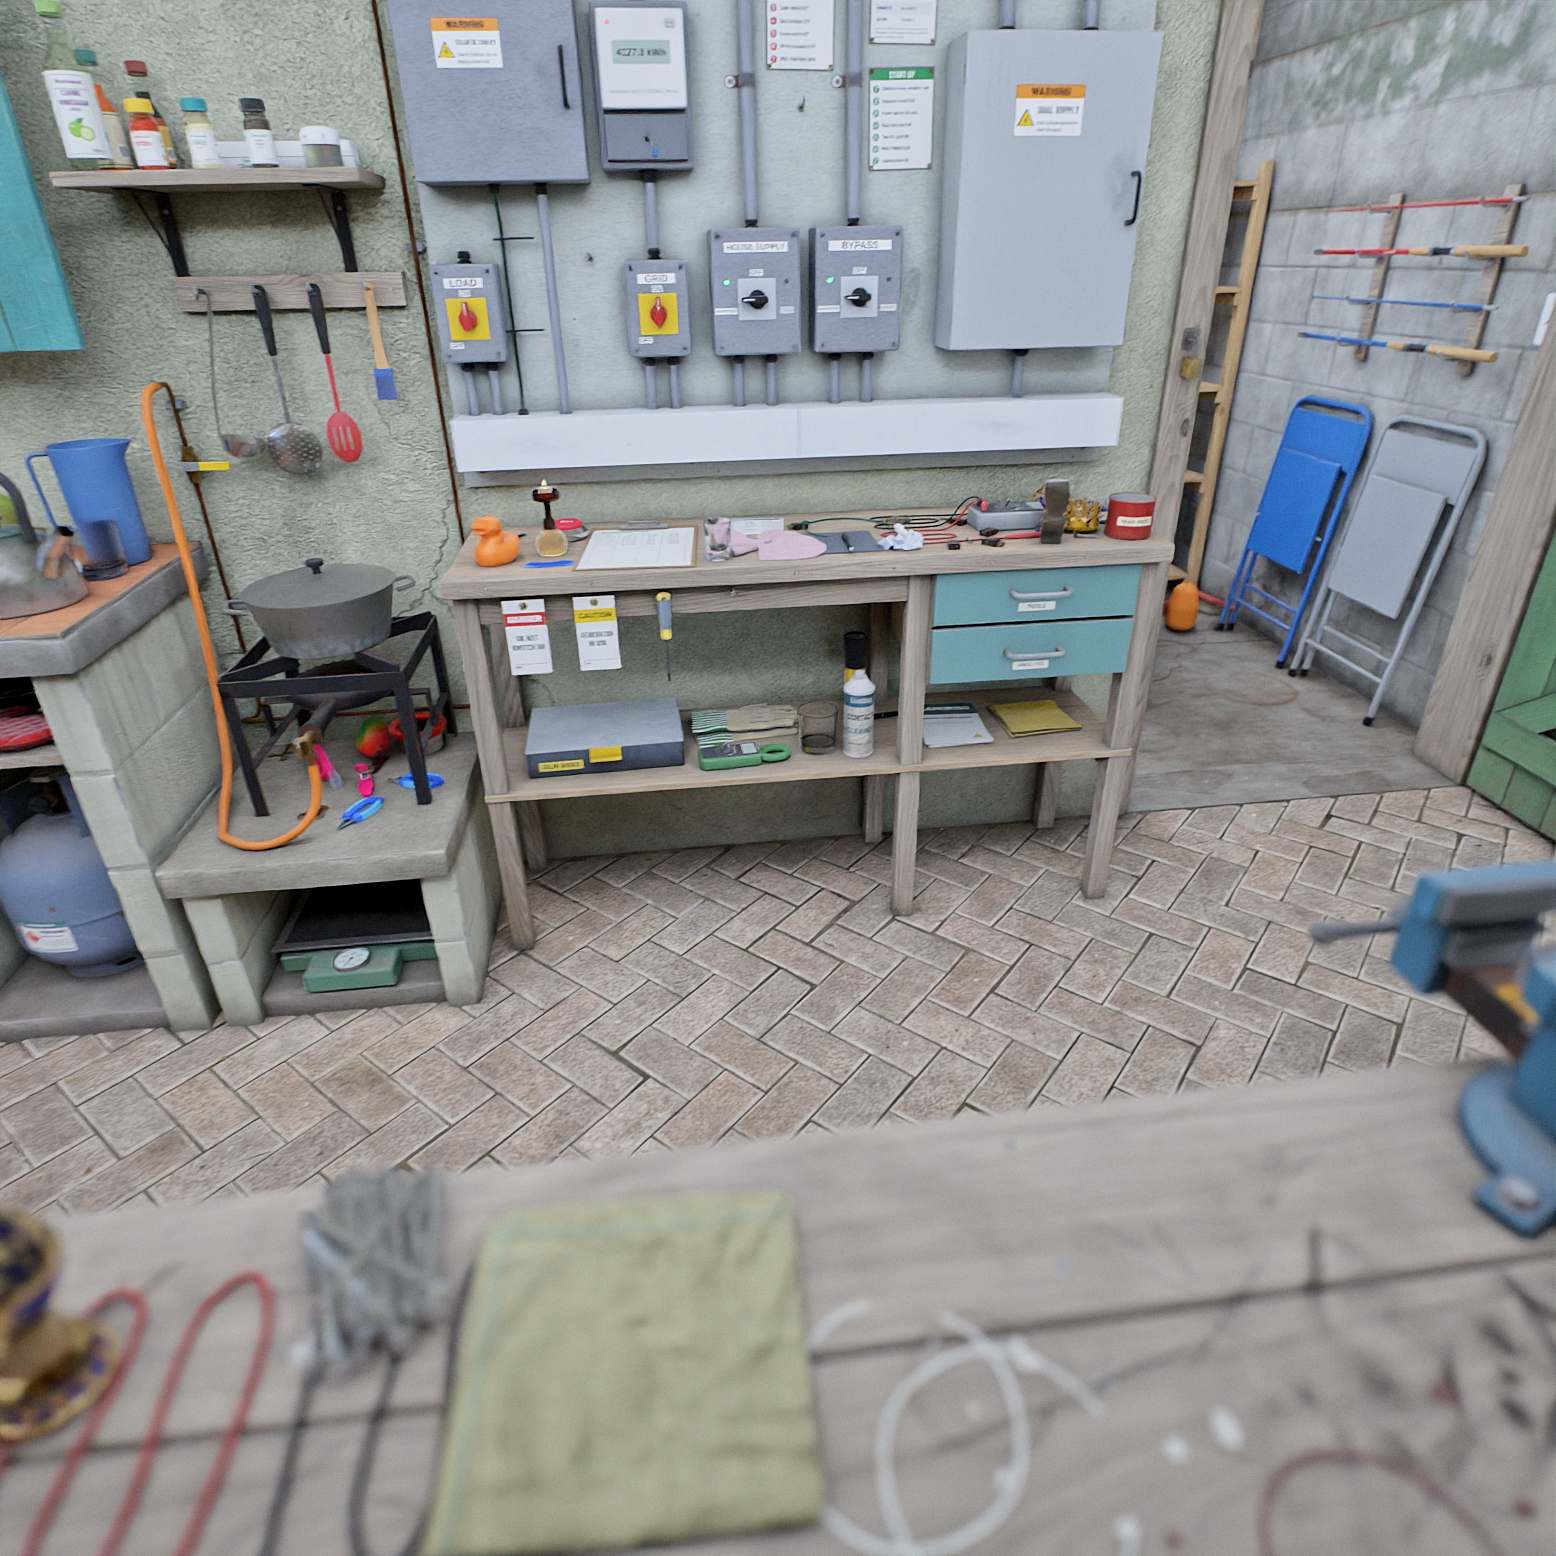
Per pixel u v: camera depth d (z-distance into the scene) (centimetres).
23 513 160.6
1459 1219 53.1
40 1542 40.6
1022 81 173.9
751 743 213.4
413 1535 40.7
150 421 181.4
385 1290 48.9
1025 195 182.5
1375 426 320.5
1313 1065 184.7
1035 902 232.7
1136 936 220.5
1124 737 213.2
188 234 181.6
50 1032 196.5
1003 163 179.6
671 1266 51.0
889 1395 45.5
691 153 178.7
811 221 191.5
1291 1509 41.0
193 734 200.3
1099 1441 43.6
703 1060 188.7
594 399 201.7
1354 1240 52.1
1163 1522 40.7
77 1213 54.9
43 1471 43.0
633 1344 47.3
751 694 239.1
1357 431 324.8
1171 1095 61.4
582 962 215.6
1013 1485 41.9
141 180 160.4
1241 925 223.2
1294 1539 40.0
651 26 167.2
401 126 177.8
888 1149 58.1
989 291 189.5
